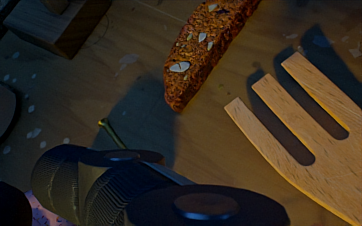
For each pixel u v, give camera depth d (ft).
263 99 0.651
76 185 0.283
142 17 0.937
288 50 0.725
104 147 0.789
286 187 0.604
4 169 0.874
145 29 0.912
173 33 0.868
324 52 0.693
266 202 0.171
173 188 0.193
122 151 0.300
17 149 0.888
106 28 0.972
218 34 0.745
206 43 0.748
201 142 0.704
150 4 0.949
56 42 0.907
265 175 0.627
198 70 0.730
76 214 0.284
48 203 0.310
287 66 0.656
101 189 0.231
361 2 0.712
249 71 0.737
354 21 0.699
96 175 0.257
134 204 0.168
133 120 0.793
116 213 0.196
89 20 0.963
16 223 0.351
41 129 0.889
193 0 0.894
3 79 1.042
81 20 0.943
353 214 0.525
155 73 0.831
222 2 0.785
